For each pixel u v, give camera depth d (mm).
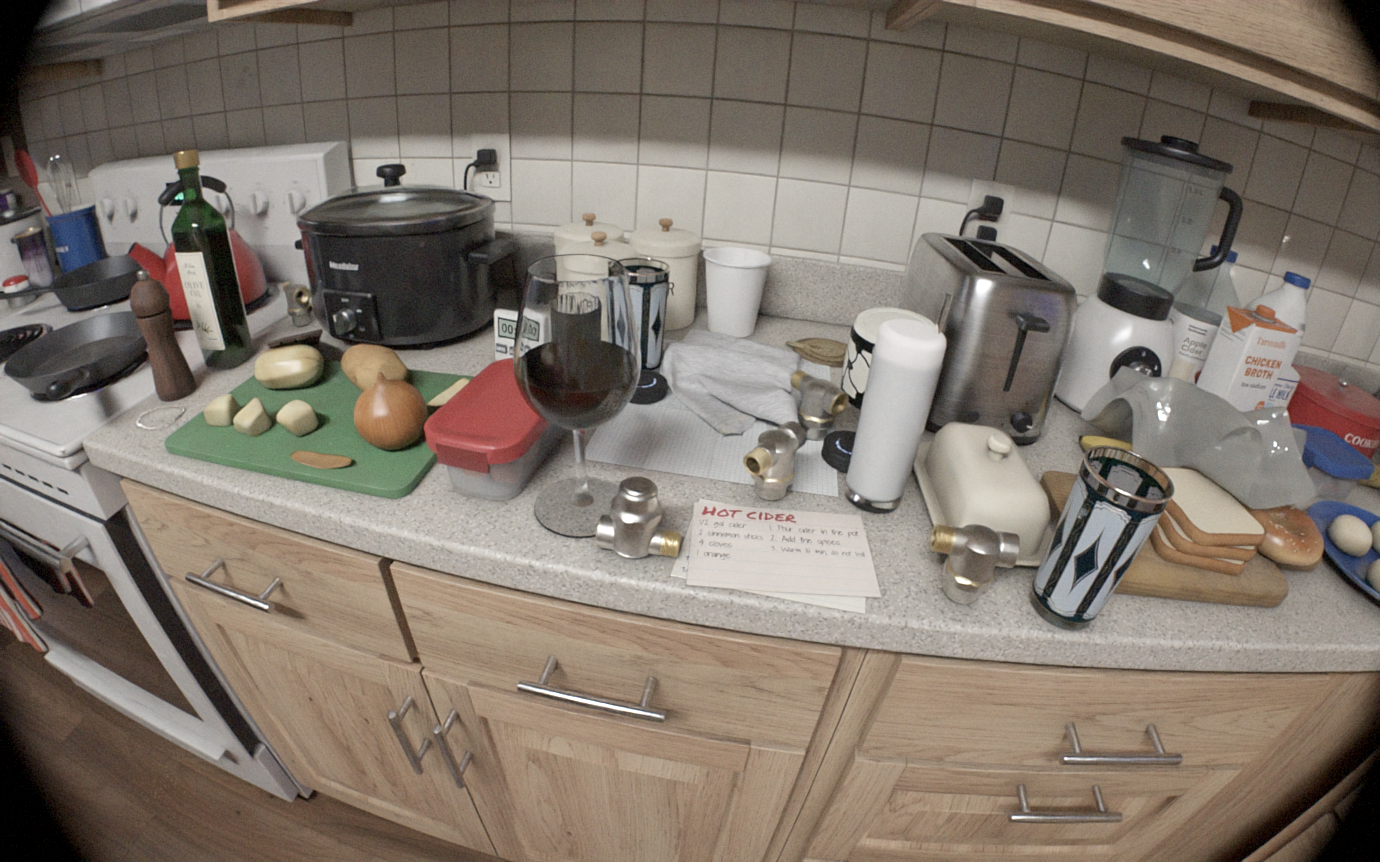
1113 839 609
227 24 833
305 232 718
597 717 588
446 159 955
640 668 531
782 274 943
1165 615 435
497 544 480
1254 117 685
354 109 929
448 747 613
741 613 454
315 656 649
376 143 955
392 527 484
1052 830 598
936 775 556
